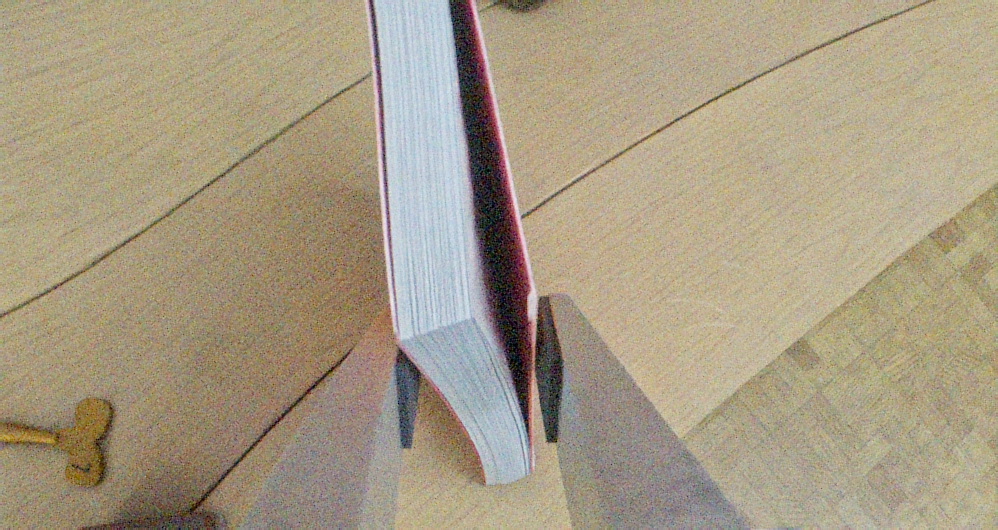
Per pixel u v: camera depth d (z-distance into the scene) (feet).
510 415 0.595
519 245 0.365
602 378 0.375
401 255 0.330
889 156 1.217
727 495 3.634
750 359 1.111
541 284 1.013
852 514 3.845
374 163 0.927
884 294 3.984
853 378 3.890
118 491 0.780
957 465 4.071
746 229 1.120
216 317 0.840
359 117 0.917
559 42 1.029
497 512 0.980
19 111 0.755
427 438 0.952
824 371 3.838
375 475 0.284
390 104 0.326
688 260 1.087
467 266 0.343
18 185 0.750
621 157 1.059
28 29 0.764
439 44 0.334
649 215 1.070
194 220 0.826
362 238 0.923
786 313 1.134
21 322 0.744
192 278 0.826
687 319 1.082
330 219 0.904
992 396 4.180
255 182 0.859
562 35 1.031
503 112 0.997
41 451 0.745
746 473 3.671
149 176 0.803
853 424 3.875
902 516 3.940
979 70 1.312
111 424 0.779
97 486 0.769
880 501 3.902
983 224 4.253
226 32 0.843
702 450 3.605
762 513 3.687
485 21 0.986
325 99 0.898
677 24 1.100
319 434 0.284
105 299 0.780
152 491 0.799
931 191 1.241
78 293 0.768
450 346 0.371
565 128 1.030
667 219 1.079
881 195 1.205
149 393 0.801
